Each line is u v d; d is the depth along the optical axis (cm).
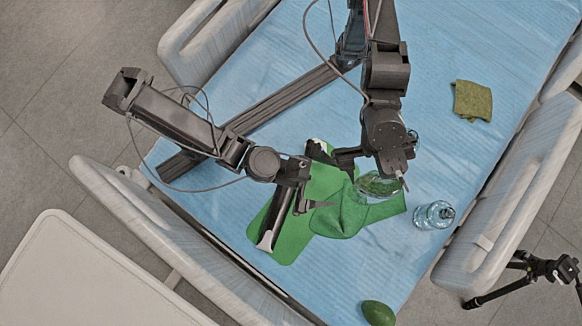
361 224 107.5
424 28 120.7
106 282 78.7
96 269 79.3
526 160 102.6
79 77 185.5
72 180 174.9
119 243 169.1
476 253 96.9
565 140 90.0
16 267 79.2
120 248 168.6
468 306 156.6
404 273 105.8
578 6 117.9
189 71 112.3
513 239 85.2
